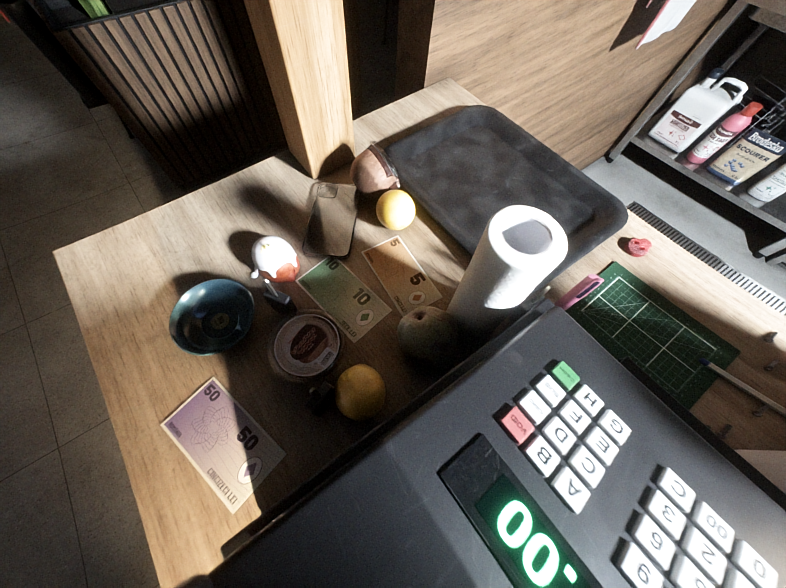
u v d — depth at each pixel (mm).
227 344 423
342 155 560
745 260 1580
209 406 399
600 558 195
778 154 1402
